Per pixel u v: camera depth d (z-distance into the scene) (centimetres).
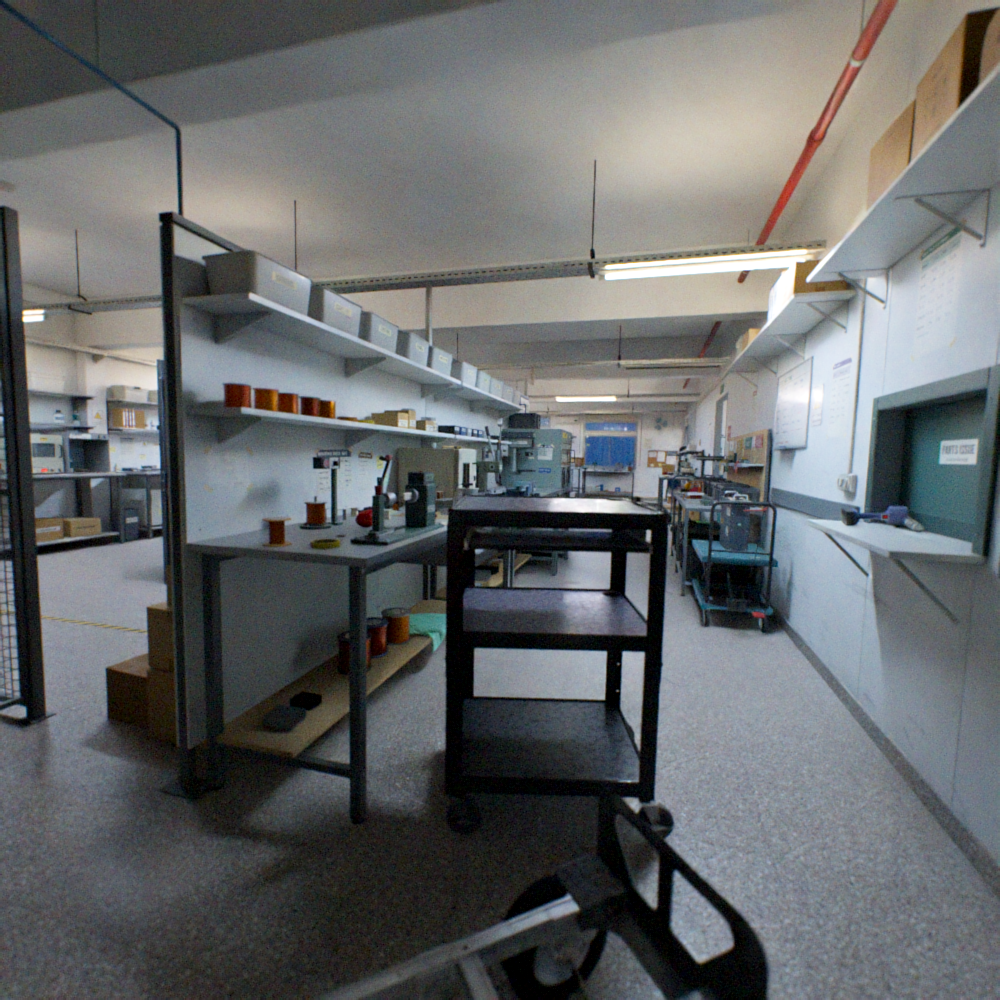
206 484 182.9
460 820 164.3
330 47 165.8
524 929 103.0
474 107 281.9
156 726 216.0
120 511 655.5
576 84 262.9
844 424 279.6
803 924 136.4
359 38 162.0
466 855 157.5
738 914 85.9
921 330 204.0
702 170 338.5
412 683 274.9
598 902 109.1
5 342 214.0
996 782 150.9
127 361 733.4
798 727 237.7
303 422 210.4
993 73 118.2
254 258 168.7
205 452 181.8
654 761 161.4
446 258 499.2
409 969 94.8
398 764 202.9
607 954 127.0
